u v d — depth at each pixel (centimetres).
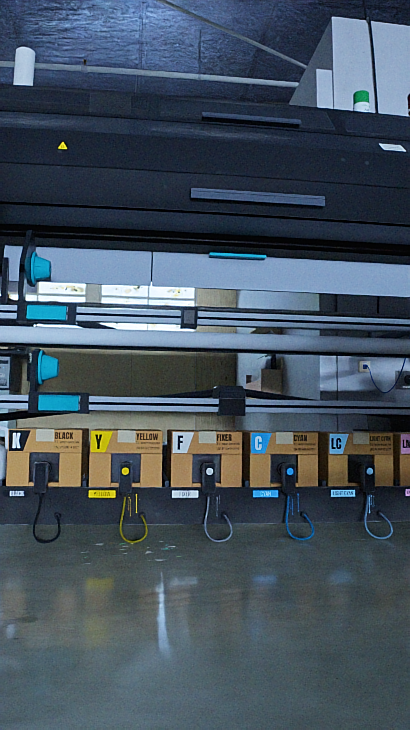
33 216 176.8
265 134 178.6
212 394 183.5
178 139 168.2
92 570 119.9
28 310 164.3
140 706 63.0
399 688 67.6
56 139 163.5
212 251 203.3
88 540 148.9
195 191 165.4
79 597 101.6
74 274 196.2
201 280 201.6
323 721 60.1
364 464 159.2
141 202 166.2
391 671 72.4
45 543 144.2
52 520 150.7
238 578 115.7
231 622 90.4
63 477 154.7
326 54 353.6
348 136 186.0
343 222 177.6
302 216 172.6
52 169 162.3
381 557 134.1
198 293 661.4
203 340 165.9
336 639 83.4
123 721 59.6
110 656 76.4
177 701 64.3
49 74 615.9
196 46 581.4
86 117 175.2
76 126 167.8
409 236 190.8
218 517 156.1
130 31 552.2
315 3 523.3
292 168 171.3
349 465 166.4
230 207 169.4
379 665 74.3
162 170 166.1
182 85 652.3
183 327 172.0
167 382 648.0
